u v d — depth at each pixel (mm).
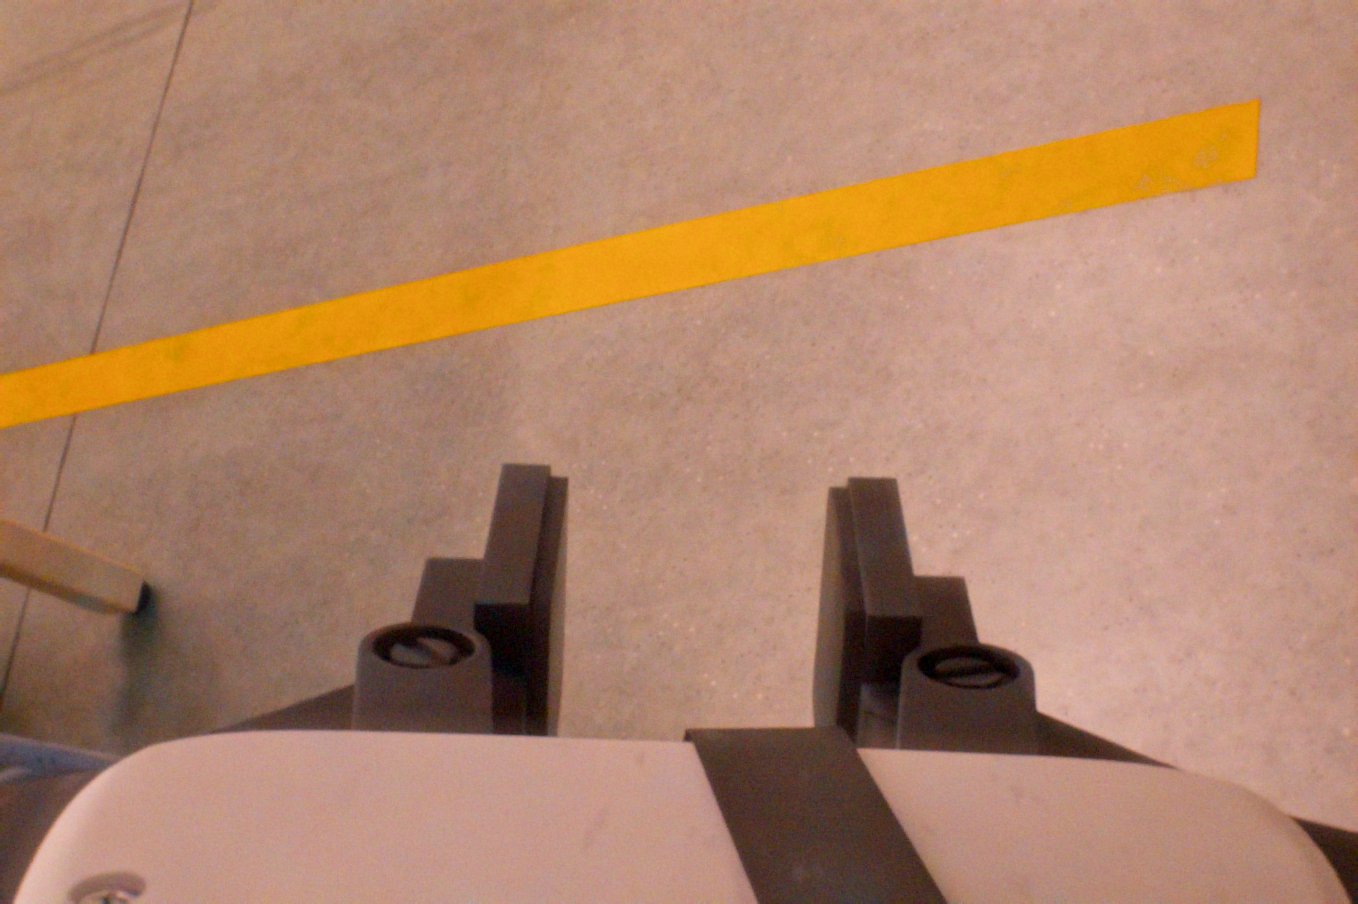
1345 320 1466
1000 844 193
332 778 201
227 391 2143
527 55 2064
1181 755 1421
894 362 1677
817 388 1712
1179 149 1594
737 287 1799
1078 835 196
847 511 273
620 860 187
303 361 2090
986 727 230
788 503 1687
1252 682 1411
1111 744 238
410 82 2153
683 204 1870
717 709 1655
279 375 2104
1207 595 1453
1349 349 1456
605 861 186
